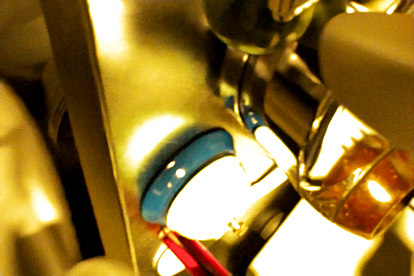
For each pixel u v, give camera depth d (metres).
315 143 0.369
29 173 0.068
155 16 0.333
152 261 0.558
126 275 0.053
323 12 0.341
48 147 0.973
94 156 0.427
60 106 0.785
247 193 0.472
